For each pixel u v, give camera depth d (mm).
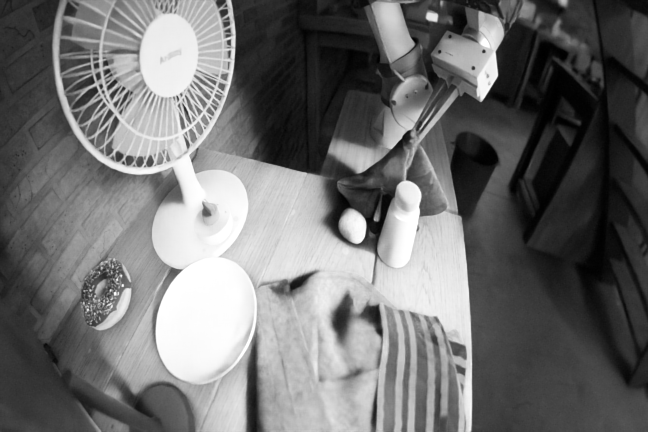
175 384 287
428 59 2717
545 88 2621
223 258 386
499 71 2422
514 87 2427
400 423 248
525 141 2130
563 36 2098
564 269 1207
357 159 591
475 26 311
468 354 304
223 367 292
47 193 283
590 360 841
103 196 403
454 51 340
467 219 1493
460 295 359
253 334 335
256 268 400
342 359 306
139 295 363
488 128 2227
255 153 1019
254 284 382
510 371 917
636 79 425
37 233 270
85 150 347
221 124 759
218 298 359
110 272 330
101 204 399
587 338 916
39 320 277
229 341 320
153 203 494
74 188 335
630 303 770
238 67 779
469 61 318
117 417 173
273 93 1071
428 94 411
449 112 2374
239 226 436
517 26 2045
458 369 273
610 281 1057
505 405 834
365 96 798
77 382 134
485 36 308
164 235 411
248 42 799
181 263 387
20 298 240
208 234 393
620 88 577
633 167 681
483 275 1241
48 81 249
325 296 353
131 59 338
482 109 2487
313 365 289
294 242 430
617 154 711
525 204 1430
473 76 309
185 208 425
